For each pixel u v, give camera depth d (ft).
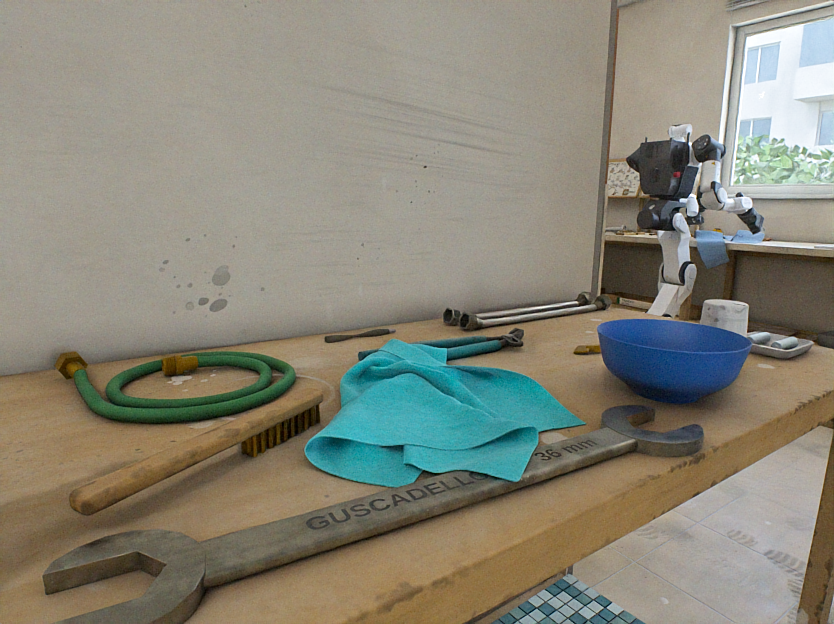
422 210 2.703
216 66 2.050
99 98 1.854
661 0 12.719
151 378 1.802
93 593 0.798
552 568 1.021
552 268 3.320
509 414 1.518
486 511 1.042
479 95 2.779
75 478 1.136
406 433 1.322
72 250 1.888
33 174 1.785
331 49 2.294
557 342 2.364
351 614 0.771
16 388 1.679
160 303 2.085
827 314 10.553
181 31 1.960
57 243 1.858
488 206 2.942
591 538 1.080
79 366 1.745
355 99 2.397
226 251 2.194
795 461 6.727
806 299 10.841
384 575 0.856
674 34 12.552
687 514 5.540
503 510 1.046
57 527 0.961
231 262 2.214
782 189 11.245
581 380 1.846
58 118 1.797
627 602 4.279
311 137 2.313
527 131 3.009
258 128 2.181
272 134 2.217
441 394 1.567
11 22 1.679
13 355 1.840
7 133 1.725
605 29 3.226
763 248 9.572
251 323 2.306
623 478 1.174
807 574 2.327
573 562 1.058
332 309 2.514
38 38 1.726
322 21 2.250
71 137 1.827
